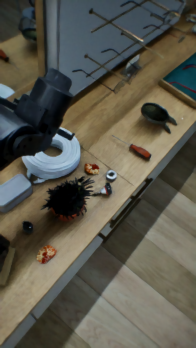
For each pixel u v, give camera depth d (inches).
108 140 36.44
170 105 41.78
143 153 35.06
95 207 31.15
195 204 68.22
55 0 24.38
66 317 51.25
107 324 51.68
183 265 59.77
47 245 27.69
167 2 42.30
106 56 37.40
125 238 60.91
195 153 76.81
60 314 51.35
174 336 52.35
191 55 47.58
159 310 54.32
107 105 39.75
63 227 29.38
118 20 34.20
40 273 26.66
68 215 27.03
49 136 17.72
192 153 76.64
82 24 28.99
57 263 27.38
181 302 55.73
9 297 25.20
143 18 39.21
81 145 35.34
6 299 25.08
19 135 14.73
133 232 61.92
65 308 51.99
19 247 27.62
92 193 32.01
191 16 53.77
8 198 28.02
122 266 57.65
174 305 55.28
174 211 66.31
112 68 41.10
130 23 37.09
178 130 39.33
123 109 39.82
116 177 33.64
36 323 50.02
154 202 66.75
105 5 30.16
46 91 16.04
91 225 29.97
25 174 31.96
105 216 30.77
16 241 27.88
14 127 14.33
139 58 46.64
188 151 76.80
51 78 18.92
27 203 30.16
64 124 36.70
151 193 67.93
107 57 37.80
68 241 28.68
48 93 16.06
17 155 15.19
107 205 31.51
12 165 32.31
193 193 69.83
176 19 49.71
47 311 51.27
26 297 25.41
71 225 29.63
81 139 35.84
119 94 41.32
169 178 71.10
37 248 27.84
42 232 28.76
